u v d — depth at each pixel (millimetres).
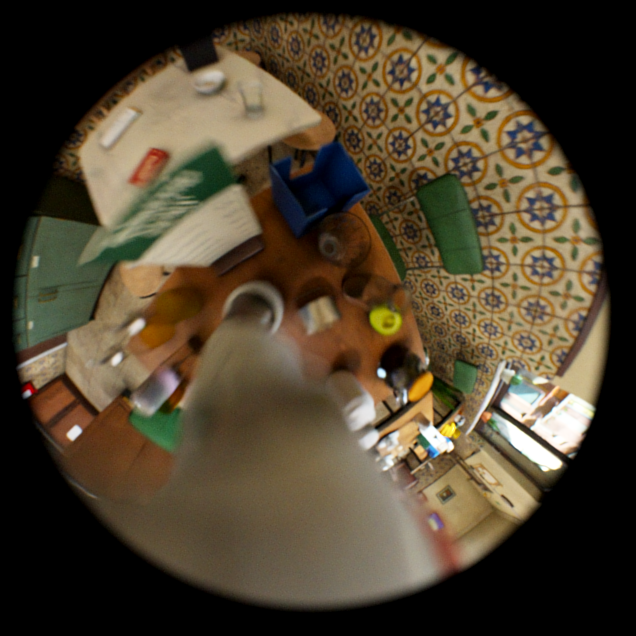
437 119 163
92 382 710
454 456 1820
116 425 543
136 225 51
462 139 159
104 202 118
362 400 244
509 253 249
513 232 202
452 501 1240
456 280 557
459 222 288
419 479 2333
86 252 306
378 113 273
